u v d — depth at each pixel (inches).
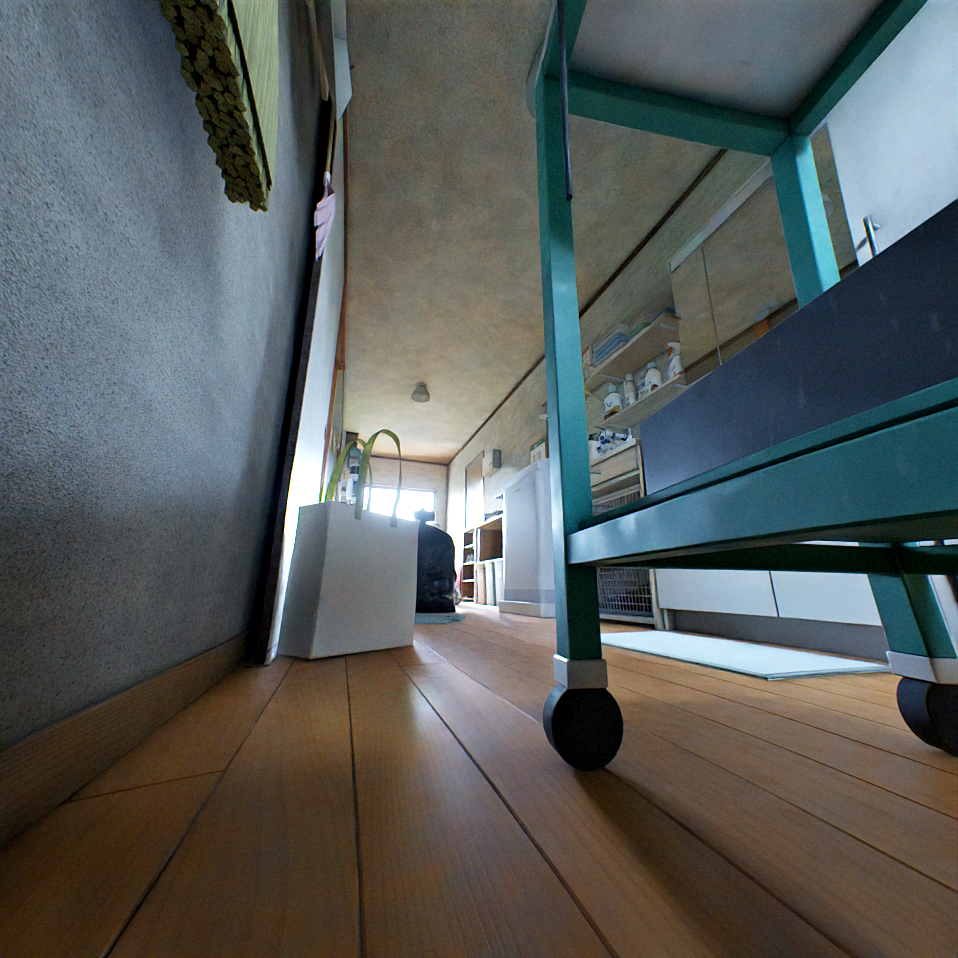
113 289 11.80
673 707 20.14
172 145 14.67
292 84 32.68
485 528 159.77
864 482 5.06
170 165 14.57
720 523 7.30
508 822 10.29
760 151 24.84
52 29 9.68
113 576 13.12
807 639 41.98
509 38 64.68
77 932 7.77
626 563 15.05
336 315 68.82
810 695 23.38
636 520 10.09
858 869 9.31
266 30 15.38
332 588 34.51
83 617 11.97
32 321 9.28
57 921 8.05
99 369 11.44
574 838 9.70
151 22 13.42
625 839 9.72
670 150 79.64
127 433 12.98
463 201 89.33
